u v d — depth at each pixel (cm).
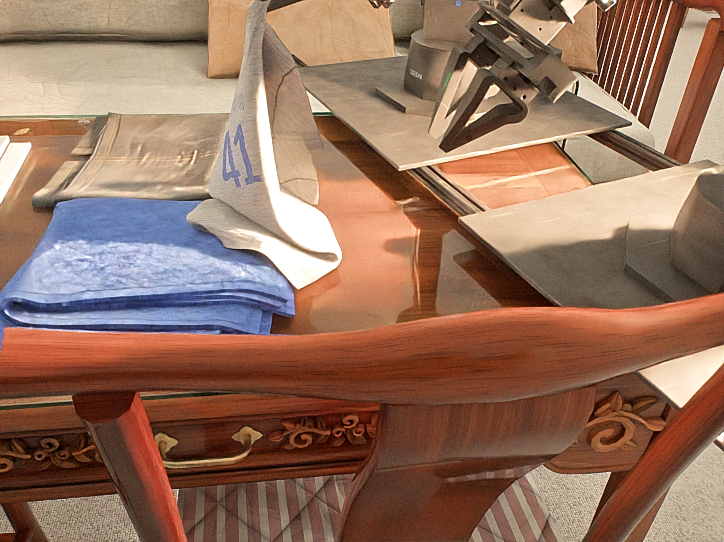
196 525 65.1
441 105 57.8
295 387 24.6
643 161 84.6
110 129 85.2
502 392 24.9
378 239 68.8
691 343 27.4
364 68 105.3
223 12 142.3
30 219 69.2
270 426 54.6
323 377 24.4
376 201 75.6
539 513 67.9
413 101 91.4
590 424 58.2
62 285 53.6
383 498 36.1
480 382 24.3
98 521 100.2
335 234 69.3
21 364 22.2
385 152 79.1
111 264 56.4
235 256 58.2
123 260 57.0
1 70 140.1
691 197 58.0
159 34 160.1
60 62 145.7
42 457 52.1
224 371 24.4
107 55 152.1
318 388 24.6
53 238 58.7
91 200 64.7
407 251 67.1
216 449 55.3
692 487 110.0
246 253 58.7
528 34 48.6
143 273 55.5
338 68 104.8
